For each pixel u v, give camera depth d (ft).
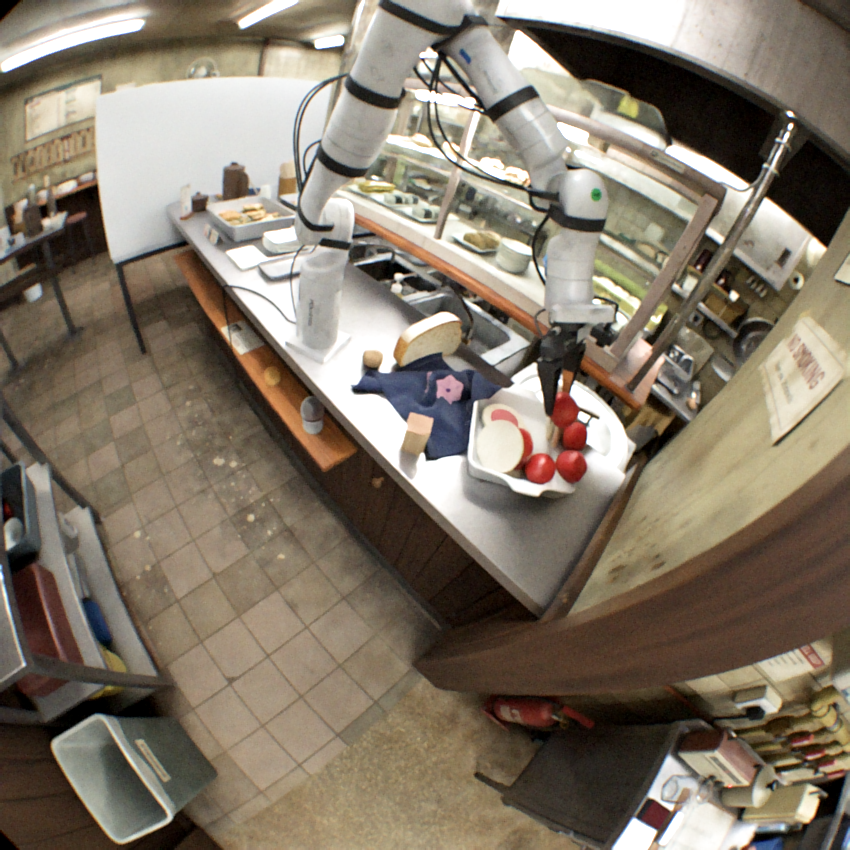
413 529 3.291
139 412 4.906
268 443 5.379
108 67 3.168
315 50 7.936
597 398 4.275
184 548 3.854
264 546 4.292
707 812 0.926
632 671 1.048
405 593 4.440
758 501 0.726
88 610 2.259
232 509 4.473
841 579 0.395
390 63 0.828
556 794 1.773
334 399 2.241
